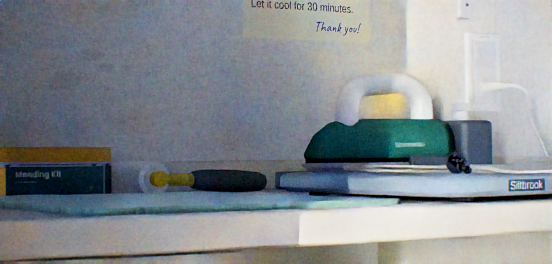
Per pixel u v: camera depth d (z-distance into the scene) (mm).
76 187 1481
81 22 1657
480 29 2006
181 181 1545
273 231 1144
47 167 1465
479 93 1992
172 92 1724
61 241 1039
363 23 1887
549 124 2079
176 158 1725
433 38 1956
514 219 1293
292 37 1823
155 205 1141
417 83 1793
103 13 1673
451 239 1742
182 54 1733
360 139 1723
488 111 2011
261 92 1796
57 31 1639
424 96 1797
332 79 1858
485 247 1683
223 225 1118
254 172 1670
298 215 1158
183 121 1732
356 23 1881
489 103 2004
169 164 1704
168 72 1721
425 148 1754
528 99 1923
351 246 1858
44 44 1629
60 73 1640
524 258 1620
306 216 1163
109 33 1677
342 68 1868
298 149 1826
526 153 2052
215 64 1759
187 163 1718
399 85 1777
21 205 1181
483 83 1987
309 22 1838
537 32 2069
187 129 1735
